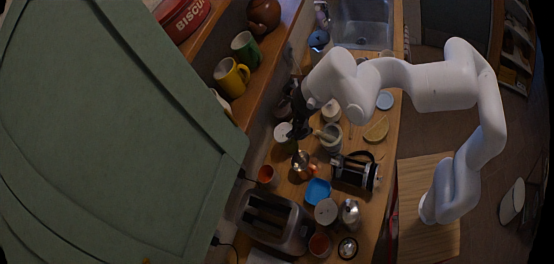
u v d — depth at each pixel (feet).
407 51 4.010
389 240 4.542
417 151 5.523
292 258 2.980
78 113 0.804
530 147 2.590
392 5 4.264
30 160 0.541
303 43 4.621
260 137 3.765
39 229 0.535
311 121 3.872
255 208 2.863
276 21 2.846
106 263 0.921
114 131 0.996
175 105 1.313
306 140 3.752
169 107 1.279
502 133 0.806
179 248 1.415
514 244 2.020
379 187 2.906
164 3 1.829
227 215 3.301
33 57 0.502
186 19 1.705
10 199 0.341
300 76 4.078
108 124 0.962
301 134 2.089
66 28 0.657
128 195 1.088
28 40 0.439
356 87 1.532
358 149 3.297
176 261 1.362
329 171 3.350
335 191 3.173
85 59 0.797
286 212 2.917
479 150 1.170
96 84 0.876
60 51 0.656
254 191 2.985
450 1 4.740
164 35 1.148
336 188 3.187
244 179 3.545
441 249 2.092
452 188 1.593
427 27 6.151
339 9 5.014
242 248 3.348
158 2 2.028
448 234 2.124
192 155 1.463
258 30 2.741
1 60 0.222
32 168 0.540
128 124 1.065
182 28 1.728
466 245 3.583
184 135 1.394
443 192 1.657
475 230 3.576
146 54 1.075
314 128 3.788
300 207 2.685
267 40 2.904
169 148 1.309
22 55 0.420
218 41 2.829
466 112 5.068
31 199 0.514
